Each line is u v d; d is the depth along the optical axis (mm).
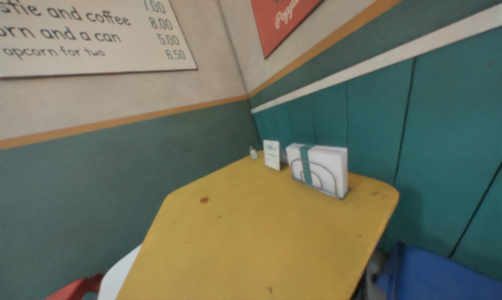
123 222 666
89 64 523
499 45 213
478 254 340
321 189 277
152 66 638
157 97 675
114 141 604
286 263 171
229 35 843
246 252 201
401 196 428
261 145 1160
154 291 186
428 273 265
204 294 165
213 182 497
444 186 337
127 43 577
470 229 332
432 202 370
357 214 207
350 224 195
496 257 317
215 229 265
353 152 497
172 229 304
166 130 719
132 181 664
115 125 598
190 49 732
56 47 473
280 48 570
